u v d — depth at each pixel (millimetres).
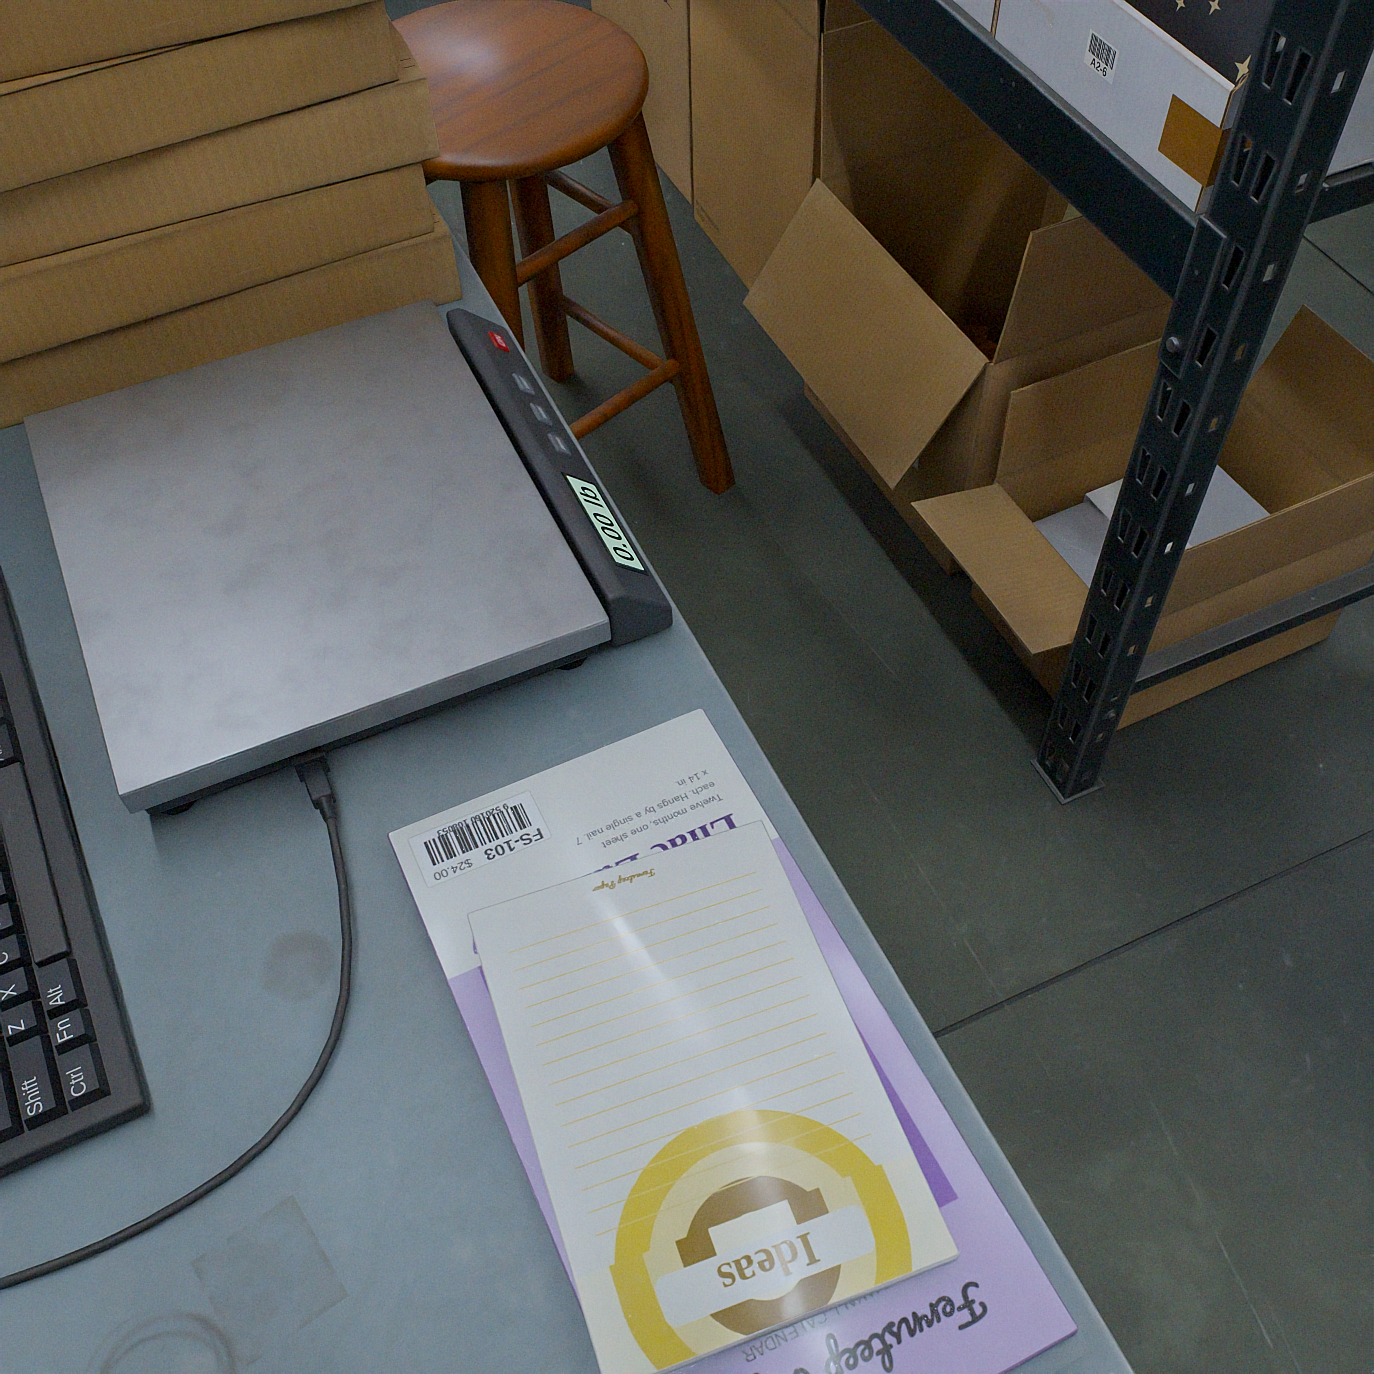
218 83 806
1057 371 1637
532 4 1566
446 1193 615
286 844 723
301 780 732
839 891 700
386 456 818
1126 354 1608
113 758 694
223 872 714
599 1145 610
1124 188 1160
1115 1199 1372
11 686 771
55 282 849
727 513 1935
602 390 2091
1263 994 1496
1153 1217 1361
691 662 789
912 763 1682
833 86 1711
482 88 1466
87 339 892
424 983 675
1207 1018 1481
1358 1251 1338
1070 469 1720
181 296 893
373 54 836
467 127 1422
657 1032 641
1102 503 1755
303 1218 610
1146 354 1625
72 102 776
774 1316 567
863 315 1718
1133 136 1142
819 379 1771
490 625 740
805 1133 611
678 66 2200
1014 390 1628
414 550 773
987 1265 586
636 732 761
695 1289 574
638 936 670
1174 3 1221
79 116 783
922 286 2017
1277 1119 1416
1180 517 1281
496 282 1498
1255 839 1610
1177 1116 1420
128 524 790
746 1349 568
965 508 1625
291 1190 617
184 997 673
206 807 737
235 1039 660
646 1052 635
